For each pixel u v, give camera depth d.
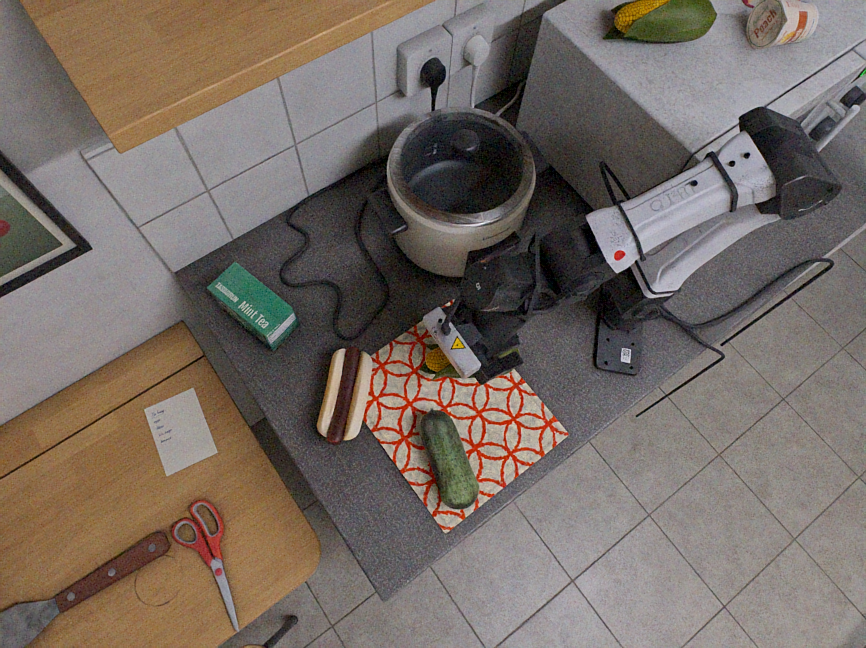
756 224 0.702
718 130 0.806
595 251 0.676
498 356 0.798
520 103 1.150
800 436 1.849
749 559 1.703
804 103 0.833
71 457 1.016
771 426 1.858
